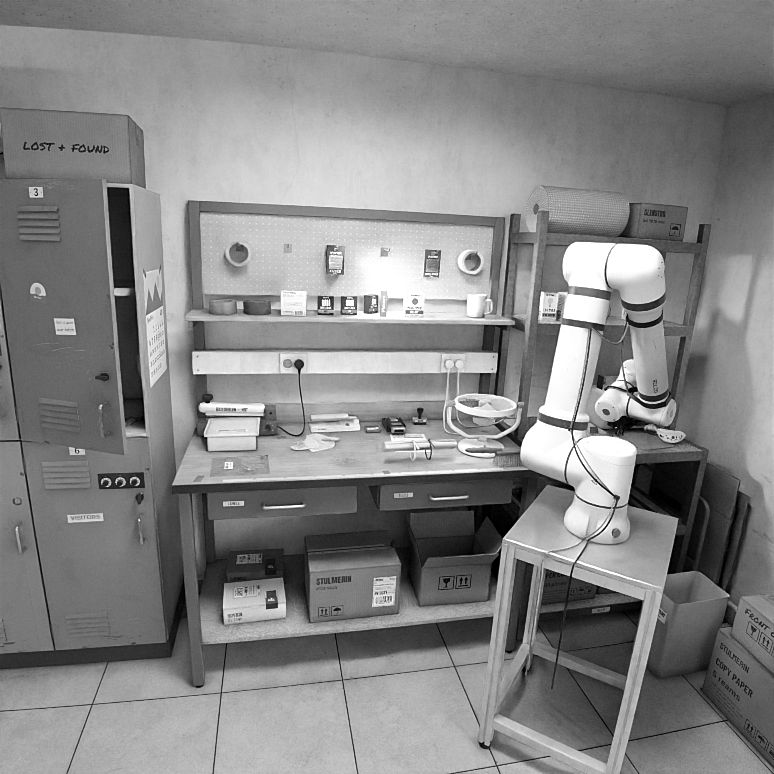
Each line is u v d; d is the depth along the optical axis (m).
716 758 1.783
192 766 1.692
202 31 1.889
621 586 1.449
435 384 2.526
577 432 1.678
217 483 1.783
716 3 1.463
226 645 2.237
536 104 2.282
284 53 2.040
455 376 2.536
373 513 2.638
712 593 2.196
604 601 2.423
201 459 1.964
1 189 1.562
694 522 2.557
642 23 1.642
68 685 1.971
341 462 1.999
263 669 2.118
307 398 2.419
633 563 1.501
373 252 2.273
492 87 2.227
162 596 2.041
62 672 2.030
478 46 1.940
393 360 2.334
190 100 2.017
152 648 2.123
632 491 2.706
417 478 1.923
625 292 1.583
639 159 2.439
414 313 2.208
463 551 2.465
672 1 1.477
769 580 2.282
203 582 2.321
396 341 2.434
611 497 1.578
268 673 2.099
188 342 2.252
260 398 2.376
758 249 2.328
